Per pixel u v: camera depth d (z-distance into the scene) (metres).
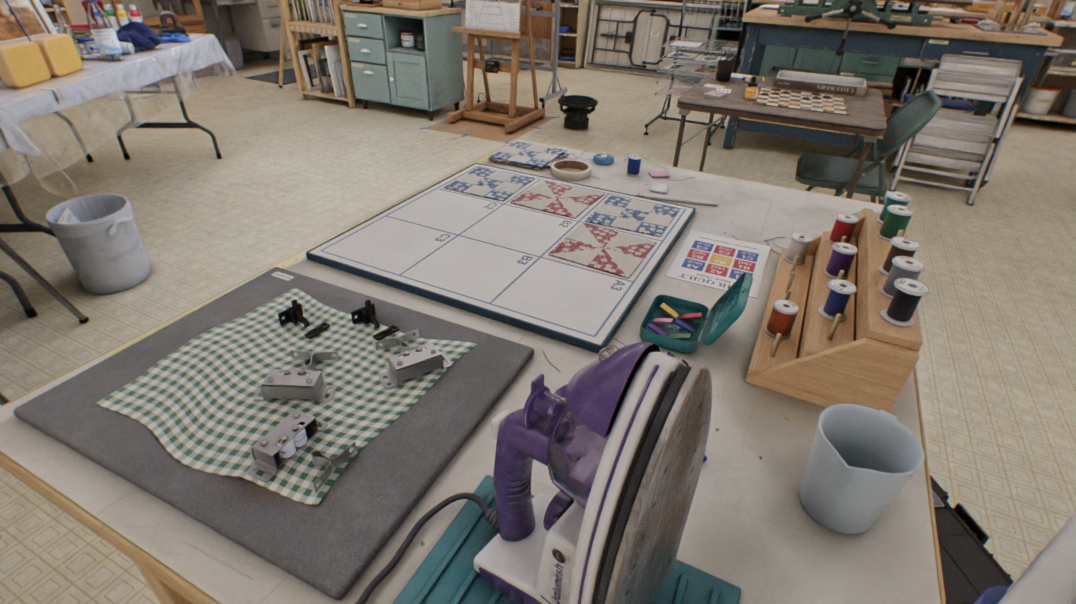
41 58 2.165
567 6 6.314
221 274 2.375
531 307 0.760
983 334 2.163
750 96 2.287
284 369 0.632
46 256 2.461
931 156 3.387
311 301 0.754
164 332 0.687
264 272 0.841
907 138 2.090
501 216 1.013
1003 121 3.164
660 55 6.275
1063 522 1.444
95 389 0.598
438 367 0.634
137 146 3.764
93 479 0.515
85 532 1.338
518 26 4.056
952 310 2.304
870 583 0.452
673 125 4.625
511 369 0.646
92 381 0.608
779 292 0.807
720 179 1.247
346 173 3.447
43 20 2.353
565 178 1.212
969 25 3.410
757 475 0.542
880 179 2.175
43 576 1.244
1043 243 2.884
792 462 0.557
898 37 3.348
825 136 3.779
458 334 0.701
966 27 3.304
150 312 2.121
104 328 2.027
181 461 0.518
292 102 4.897
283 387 0.576
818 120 2.056
